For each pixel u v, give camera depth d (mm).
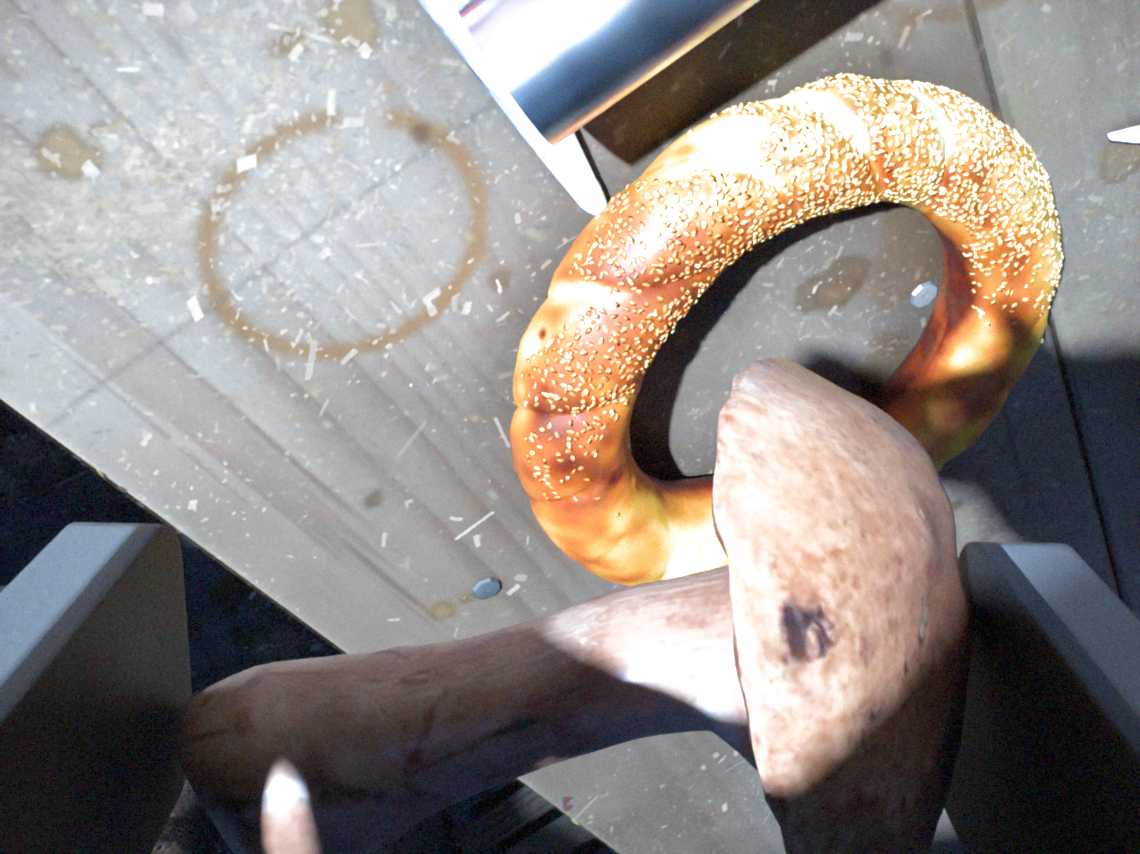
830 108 334
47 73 270
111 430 334
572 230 350
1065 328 466
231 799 89
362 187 316
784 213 332
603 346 334
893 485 82
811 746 71
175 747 99
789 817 71
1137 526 584
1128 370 499
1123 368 497
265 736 90
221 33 279
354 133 306
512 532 421
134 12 269
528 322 365
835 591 74
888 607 77
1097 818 72
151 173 293
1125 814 69
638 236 326
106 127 282
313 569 396
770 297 396
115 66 274
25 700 71
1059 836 78
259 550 382
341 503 383
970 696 95
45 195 287
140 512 1490
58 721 76
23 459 1381
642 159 344
